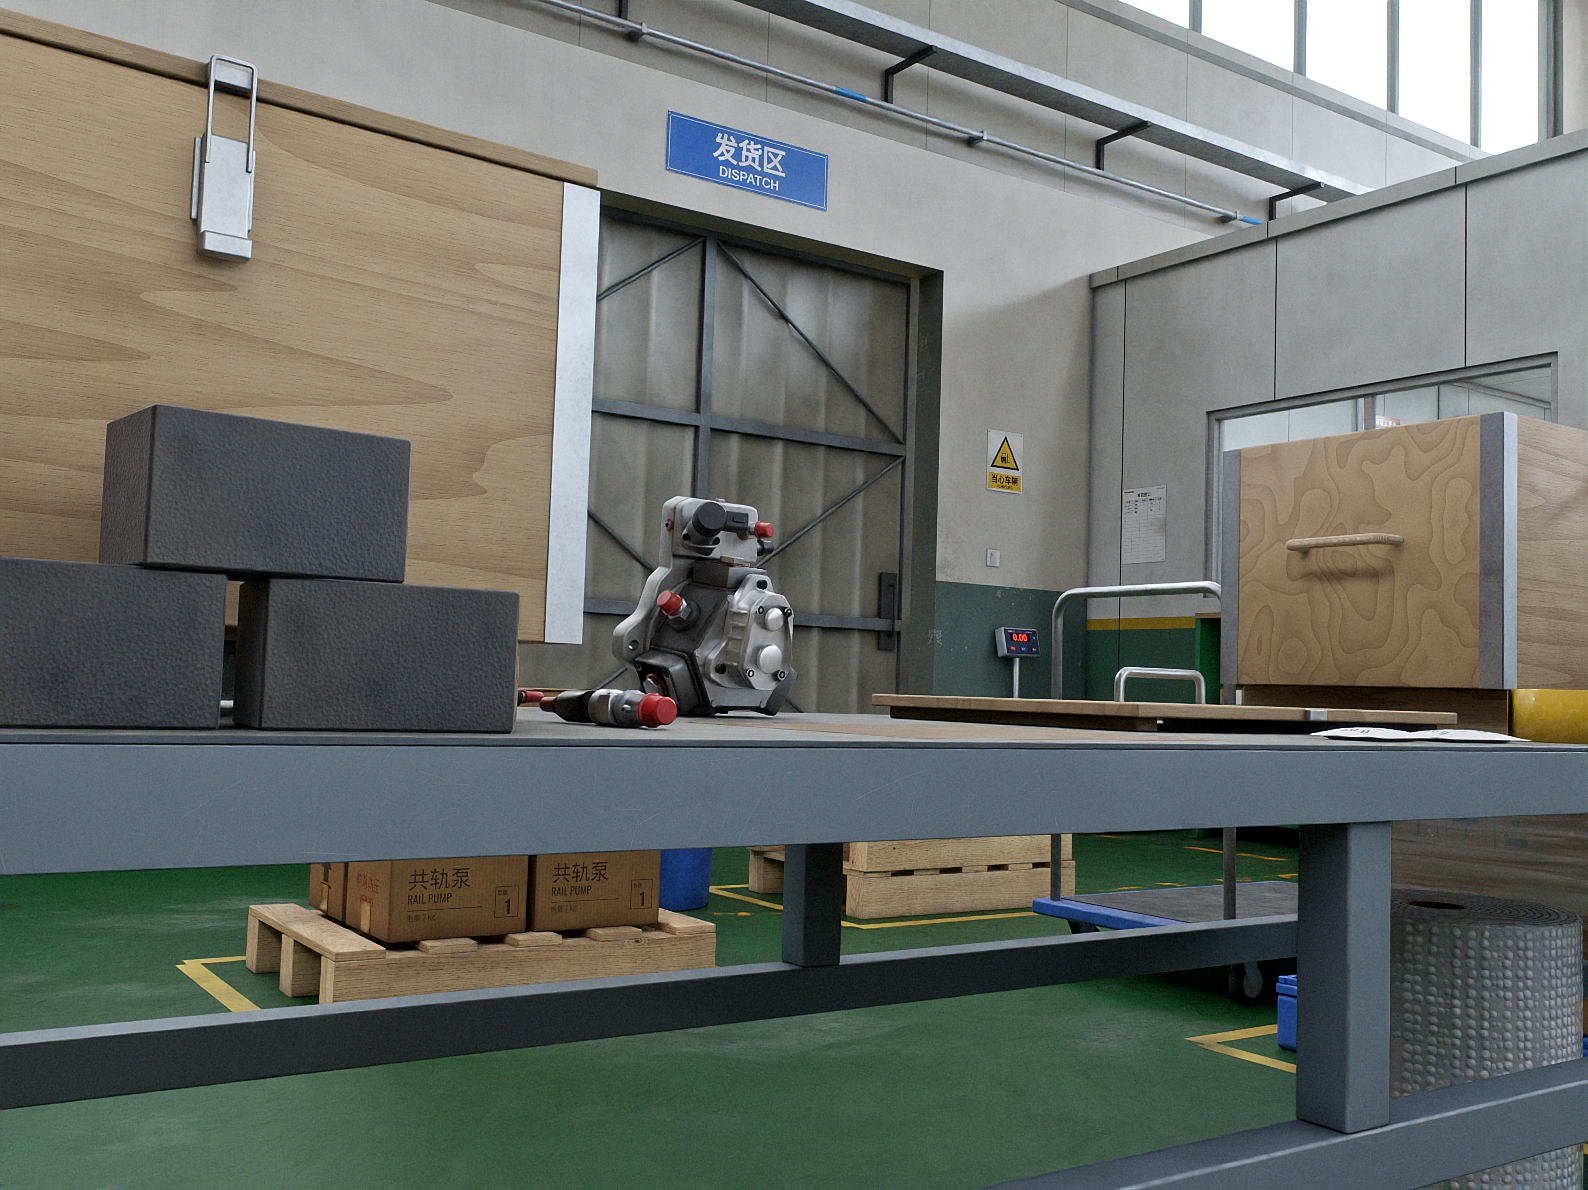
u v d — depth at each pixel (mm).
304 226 819
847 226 7224
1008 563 7749
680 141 6699
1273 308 7156
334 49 5820
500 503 887
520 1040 1382
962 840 4242
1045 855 4432
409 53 5993
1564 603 1583
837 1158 1971
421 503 856
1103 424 8047
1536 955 1561
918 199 7485
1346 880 1031
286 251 813
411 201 858
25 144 735
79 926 3539
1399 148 9860
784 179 7017
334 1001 2625
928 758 810
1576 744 1287
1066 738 947
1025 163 7915
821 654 7436
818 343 7498
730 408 7186
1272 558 1756
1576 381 5905
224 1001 2784
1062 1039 2699
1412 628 1599
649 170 6607
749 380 7257
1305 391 6973
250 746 608
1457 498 1565
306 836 619
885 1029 2733
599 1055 2474
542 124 6317
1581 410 5881
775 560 7283
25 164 735
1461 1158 1092
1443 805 1083
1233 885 2997
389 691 688
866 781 786
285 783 615
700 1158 1952
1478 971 1555
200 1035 1222
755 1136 2056
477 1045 1358
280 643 664
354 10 5870
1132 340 7908
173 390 775
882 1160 1968
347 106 836
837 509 7533
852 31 6976
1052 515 7941
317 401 821
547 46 6343
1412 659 1596
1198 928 1928
